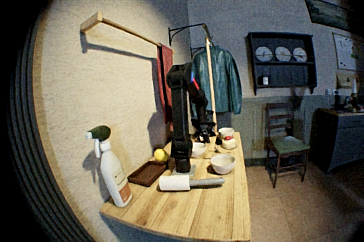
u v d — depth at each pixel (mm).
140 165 664
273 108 1652
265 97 1715
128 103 608
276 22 1461
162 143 918
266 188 1429
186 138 566
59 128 278
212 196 425
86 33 342
